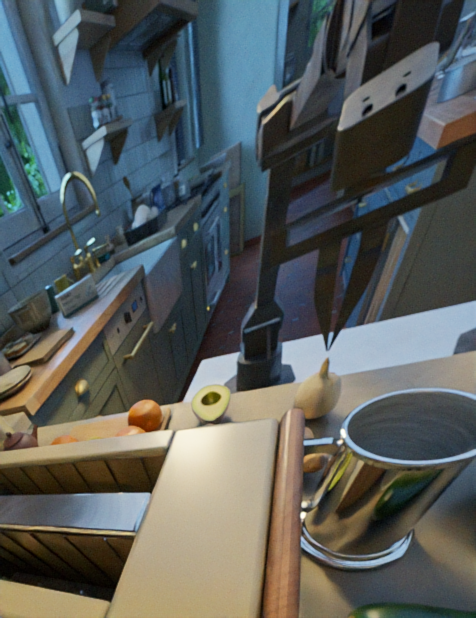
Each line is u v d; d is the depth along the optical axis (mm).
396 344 633
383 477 163
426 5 152
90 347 1028
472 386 299
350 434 203
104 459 143
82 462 151
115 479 155
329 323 275
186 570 85
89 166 1625
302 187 4726
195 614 76
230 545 85
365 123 150
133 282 1220
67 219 1439
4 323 1259
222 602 76
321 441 188
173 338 1818
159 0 1403
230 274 3517
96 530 111
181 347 2009
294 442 96
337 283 2388
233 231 3693
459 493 243
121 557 127
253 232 3759
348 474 181
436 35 159
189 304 2064
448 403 168
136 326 1335
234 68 2816
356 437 209
